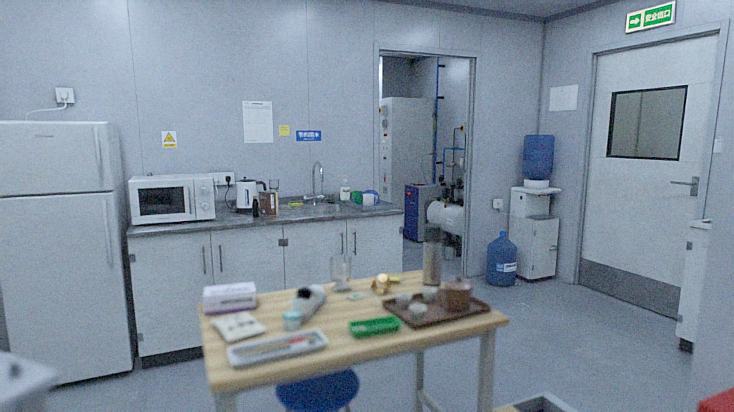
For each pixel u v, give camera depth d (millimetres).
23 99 2570
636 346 2831
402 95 6194
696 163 3024
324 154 3388
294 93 3218
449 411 2173
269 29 3075
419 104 5721
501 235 3959
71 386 2397
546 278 4140
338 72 3330
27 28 2526
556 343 2874
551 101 4062
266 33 3071
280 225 2728
